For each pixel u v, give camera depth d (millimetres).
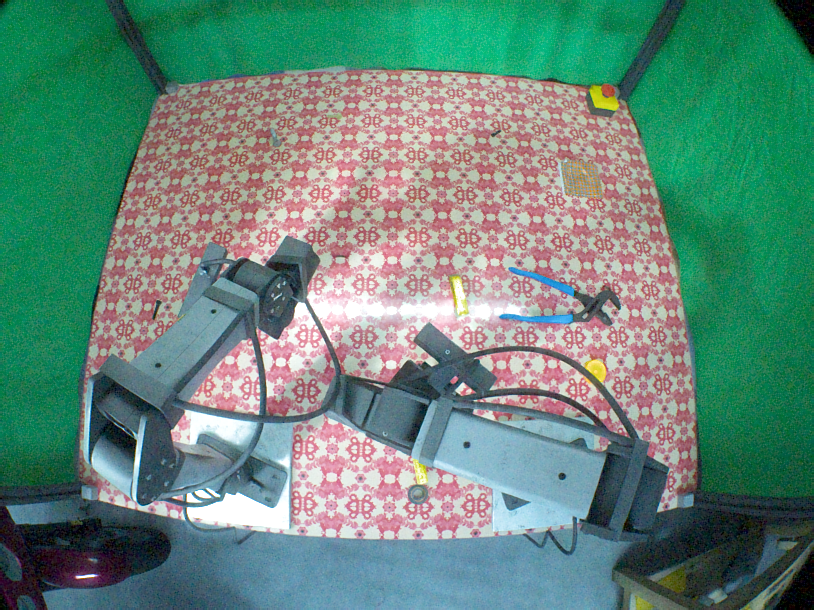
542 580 1366
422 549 1418
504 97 957
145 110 925
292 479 697
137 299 796
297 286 566
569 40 850
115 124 805
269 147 907
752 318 580
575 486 295
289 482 684
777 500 405
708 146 672
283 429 712
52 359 653
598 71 928
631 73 873
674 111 770
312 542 1424
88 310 777
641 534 290
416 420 383
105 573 866
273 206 859
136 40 764
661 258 828
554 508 298
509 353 766
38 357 610
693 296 758
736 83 530
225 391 743
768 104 456
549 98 962
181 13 755
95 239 786
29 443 555
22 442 534
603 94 900
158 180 886
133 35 746
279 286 471
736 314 627
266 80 977
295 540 1425
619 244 837
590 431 300
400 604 1348
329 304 794
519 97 959
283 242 560
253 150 905
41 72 510
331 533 668
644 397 737
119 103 799
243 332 438
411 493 685
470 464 341
